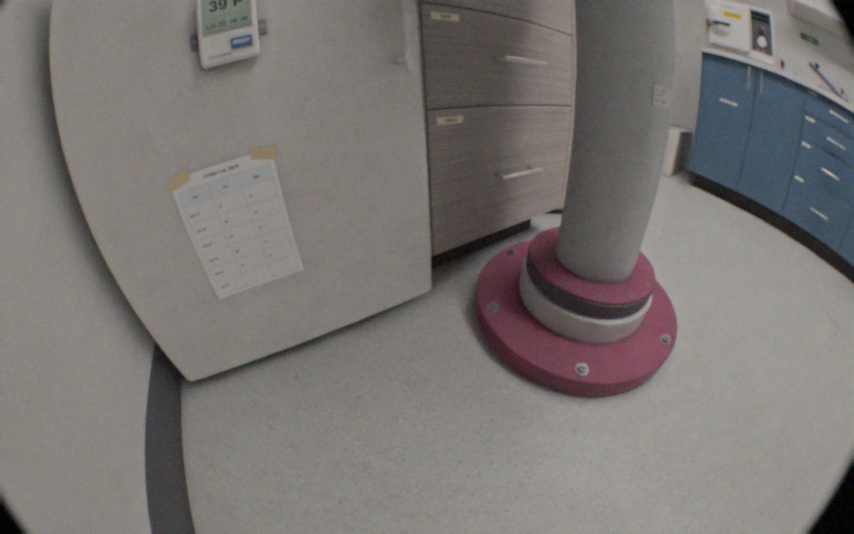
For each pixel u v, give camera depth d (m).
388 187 0.473
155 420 0.310
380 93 0.393
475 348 0.547
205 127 0.292
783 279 0.518
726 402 0.308
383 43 0.356
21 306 0.109
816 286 0.414
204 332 0.405
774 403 0.238
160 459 0.263
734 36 0.627
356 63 0.354
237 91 0.294
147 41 0.193
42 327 0.139
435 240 0.631
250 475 0.326
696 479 0.221
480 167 0.604
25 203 0.132
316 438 0.397
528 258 0.565
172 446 0.316
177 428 0.362
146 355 0.379
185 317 0.377
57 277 0.190
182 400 0.427
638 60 0.270
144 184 0.273
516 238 0.885
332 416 0.434
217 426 0.393
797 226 0.683
